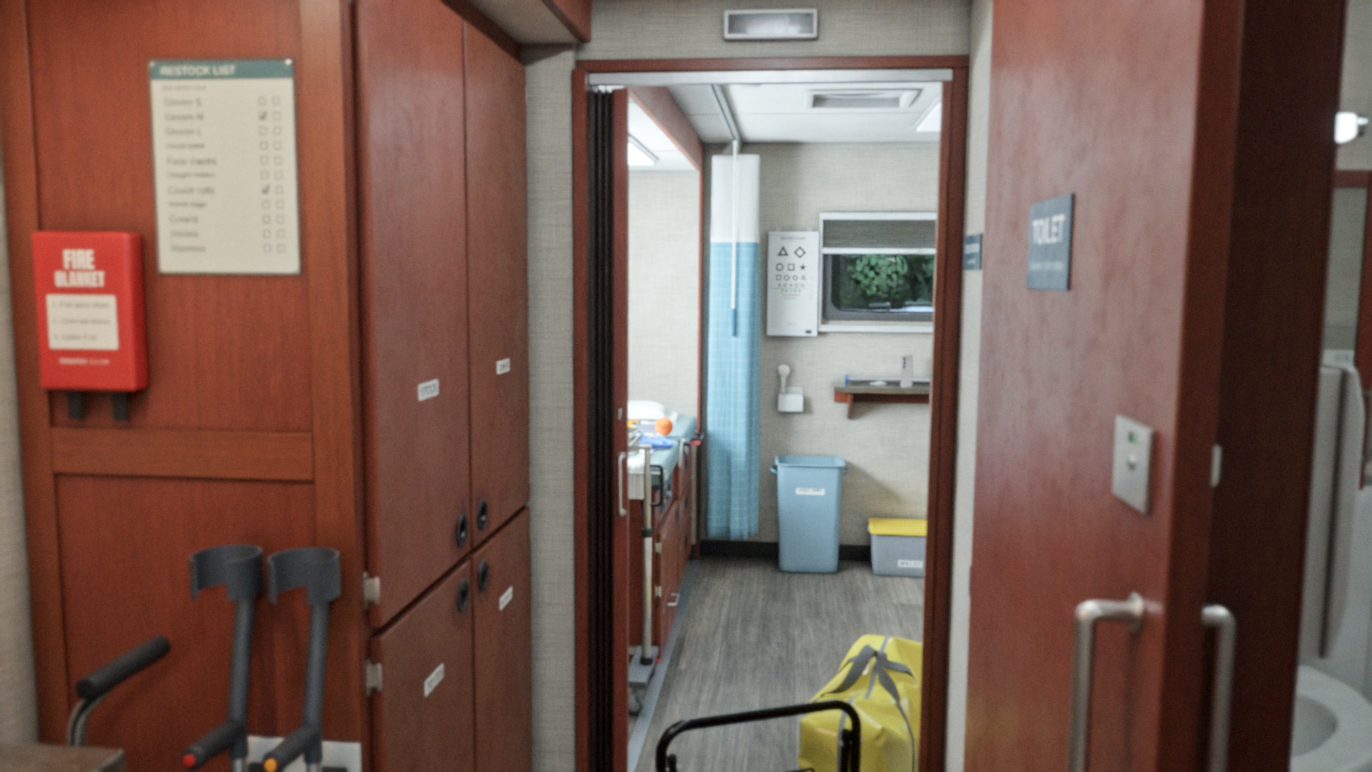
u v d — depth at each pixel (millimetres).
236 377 1489
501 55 2110
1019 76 1554
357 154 1464
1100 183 1134
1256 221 986
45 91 1472
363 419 1508
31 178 1482
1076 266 1223
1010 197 1602
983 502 1776
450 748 1869
